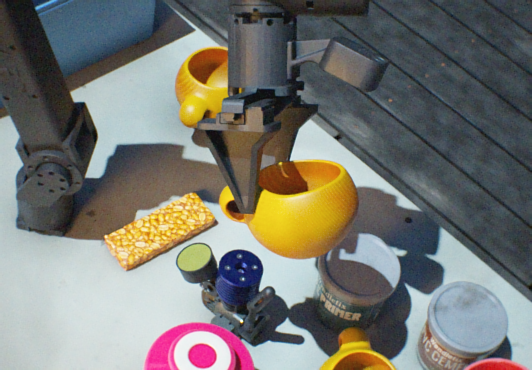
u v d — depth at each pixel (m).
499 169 2.435
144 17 1.263
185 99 1.161
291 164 0.868
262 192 0.816
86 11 1.178
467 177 2.406
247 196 0.814
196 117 1.148
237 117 0.769
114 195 1.128
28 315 1.014
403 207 1.175
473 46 2.717
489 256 2.273
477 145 2.476
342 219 0.811
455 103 2.561
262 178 0.861
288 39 0.812
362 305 1.008
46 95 0.931
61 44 1.186
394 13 2.756
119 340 1.012
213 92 1.157
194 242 1.102
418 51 2.669
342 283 1.004
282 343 1.036
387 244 1.041
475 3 2.841
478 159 2.446
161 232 1.087
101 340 1.009
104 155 1.163
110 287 1.050
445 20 2.770
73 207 1.109
